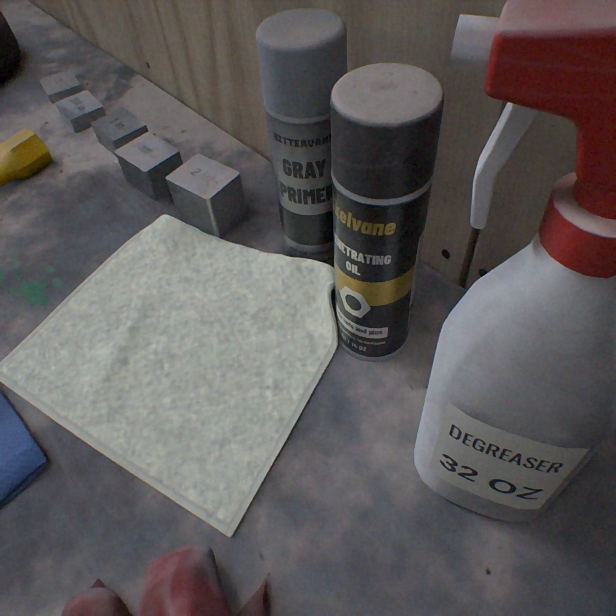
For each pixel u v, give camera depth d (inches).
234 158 23.39
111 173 23.27
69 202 22.02
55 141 25.52
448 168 15.14
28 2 39.41
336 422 14.18
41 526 12.91
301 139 13.62
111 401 15.08
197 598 9.93
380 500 12.70
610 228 6.28
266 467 13.36
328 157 14.21
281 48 11.99
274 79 12.68
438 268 18.01
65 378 15.77
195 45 23.27
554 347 7.61
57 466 13.96
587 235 6.38
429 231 17.32
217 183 18.80
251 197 21.37
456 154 14.62
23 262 19.66
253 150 24.29
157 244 19.30
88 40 34.54
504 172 13.66
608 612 10.90
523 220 14.01
